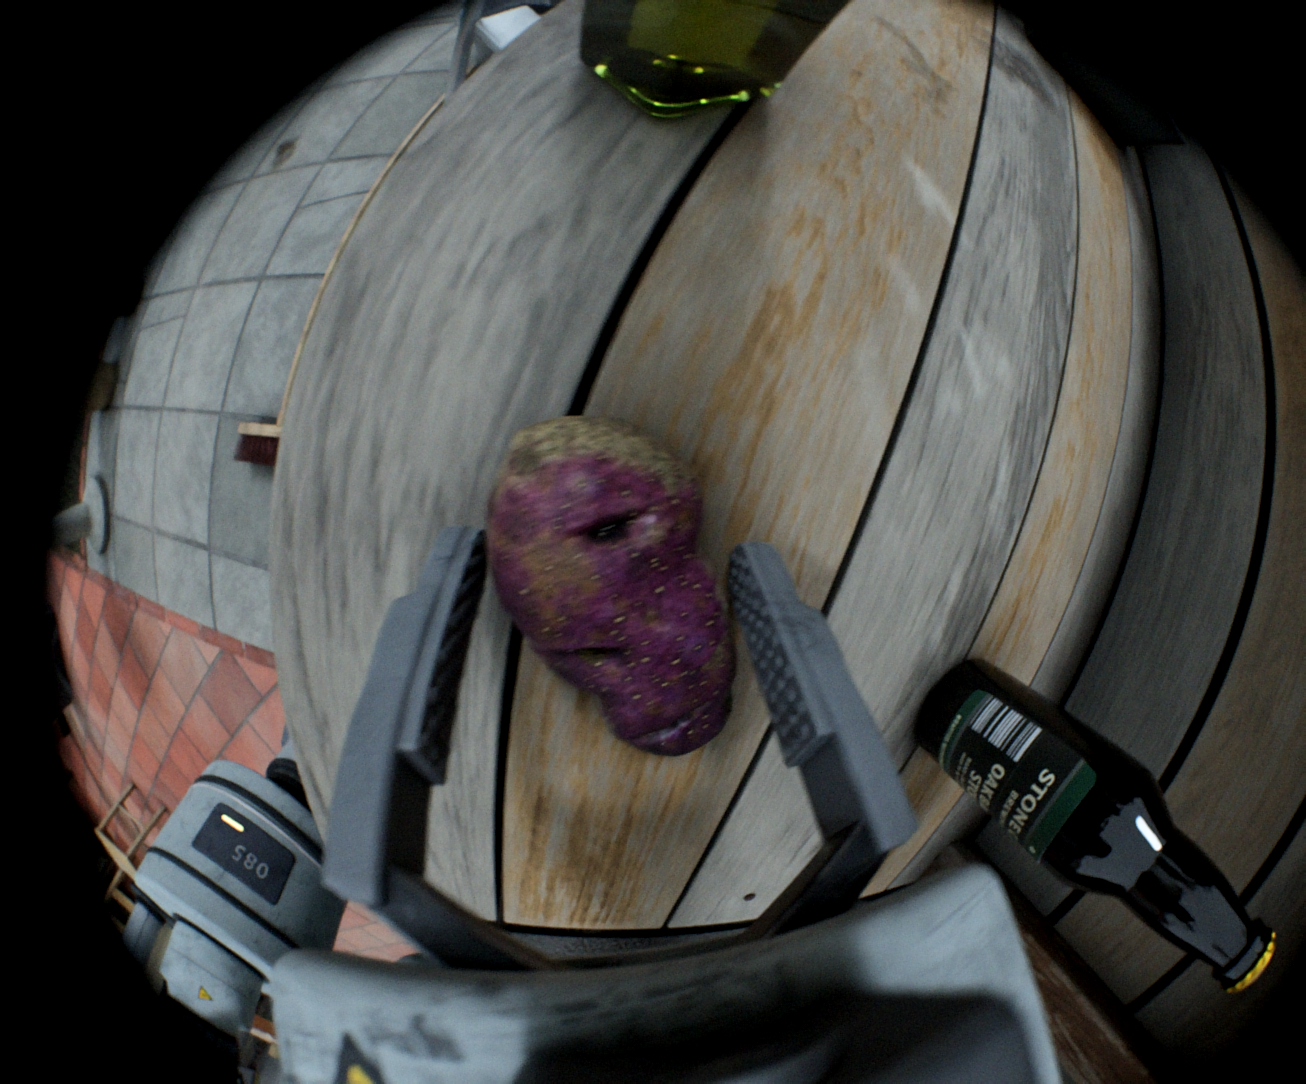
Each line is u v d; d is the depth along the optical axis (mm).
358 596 98
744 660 153
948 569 170
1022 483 168
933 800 257
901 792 62
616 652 90
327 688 103
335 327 62
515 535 69
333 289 55
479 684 124
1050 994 155
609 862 177
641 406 108
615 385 103
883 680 183
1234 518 136
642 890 194
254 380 415
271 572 81
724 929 287
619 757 153
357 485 86
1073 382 155
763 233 93
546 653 90
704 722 117
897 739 206
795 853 222
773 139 74
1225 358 109
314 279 383
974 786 161
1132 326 158
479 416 93
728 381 112
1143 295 149
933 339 125
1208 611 161
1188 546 181
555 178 66
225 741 656
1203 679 159
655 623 85
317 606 93
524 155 57
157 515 335
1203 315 114
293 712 99
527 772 143
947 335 125
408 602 60
